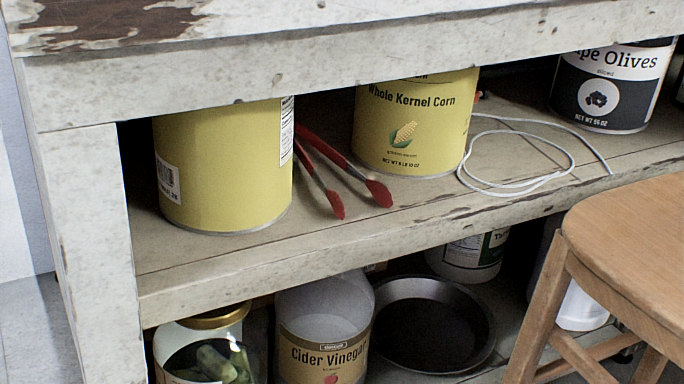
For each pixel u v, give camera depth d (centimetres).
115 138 55.9
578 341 120.4
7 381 114.7
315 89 62.4
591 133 104.0
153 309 68.4
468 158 94.9
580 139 102.0
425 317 122.7
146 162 88.3
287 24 54.2
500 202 86.0
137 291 67.6
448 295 126.0
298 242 76.0
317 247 75.5
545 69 125.0
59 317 128.0
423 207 83.7
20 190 126.8
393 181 88.4
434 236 83.2
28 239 132.6
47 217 111.4
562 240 80.9
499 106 110.2
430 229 82.1
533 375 94.3
